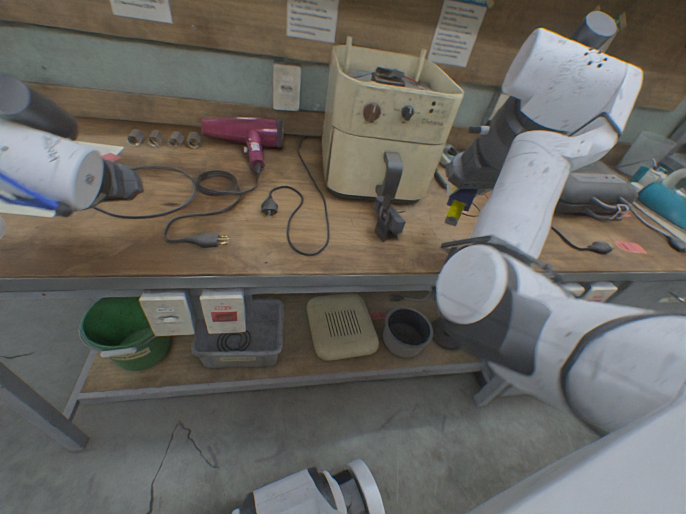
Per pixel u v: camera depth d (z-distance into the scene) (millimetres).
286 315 1383
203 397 1253
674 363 183
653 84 1094
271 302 1266
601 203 847
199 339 1126
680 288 907
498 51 945
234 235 649
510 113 404
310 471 611
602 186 876
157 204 681
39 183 295
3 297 566
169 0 755
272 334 1302
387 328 1287
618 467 77
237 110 948
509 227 328
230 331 670
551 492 73
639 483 72
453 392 1430
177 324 627
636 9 923
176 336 1236
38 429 1097
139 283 557
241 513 554
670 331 195
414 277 664
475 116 1095
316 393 1332
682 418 90
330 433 1231
